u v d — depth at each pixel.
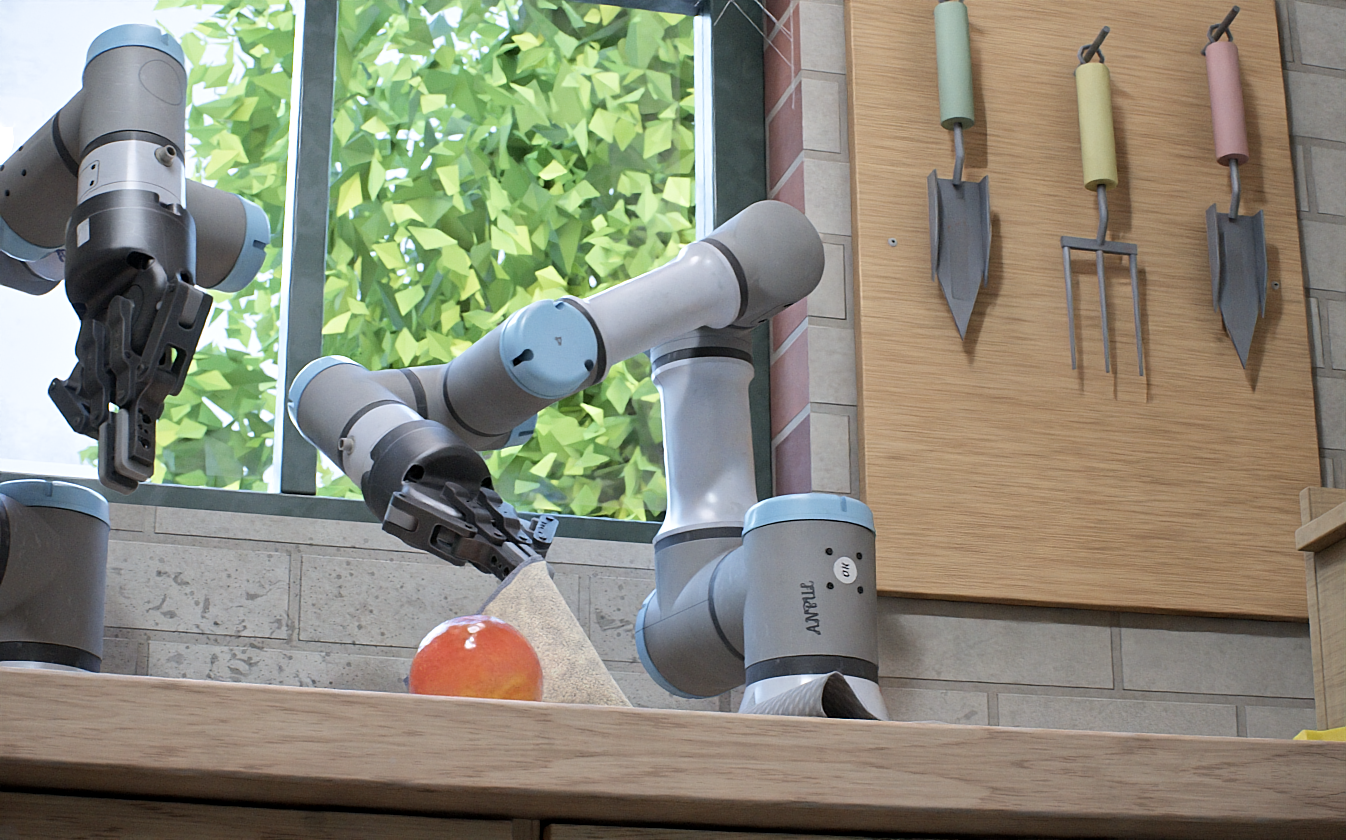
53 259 1.755
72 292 1.463
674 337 1.818
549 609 1.566
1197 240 2.271
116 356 1.420
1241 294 2.240
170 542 1.956
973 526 2.123
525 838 1.414
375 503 1.694
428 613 1.995
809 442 2.131
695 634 1.829
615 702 1.553
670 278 1.807
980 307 2.189
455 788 1.342
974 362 2.171
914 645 2.096
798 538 1.748
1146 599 2.146
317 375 1.795
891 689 2.078
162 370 1.408
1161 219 2.267
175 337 1.409
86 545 1.727
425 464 1.672
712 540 1.854
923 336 2.166
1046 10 2.304
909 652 2.093
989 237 2.172
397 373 1.801
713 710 2.032
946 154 2.228
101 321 1.457
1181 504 2.183
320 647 1.963
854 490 2.125
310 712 1.333
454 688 1.463
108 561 1.939
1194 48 2.336
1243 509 2.198
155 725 1.309
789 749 1.397
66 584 1.708
